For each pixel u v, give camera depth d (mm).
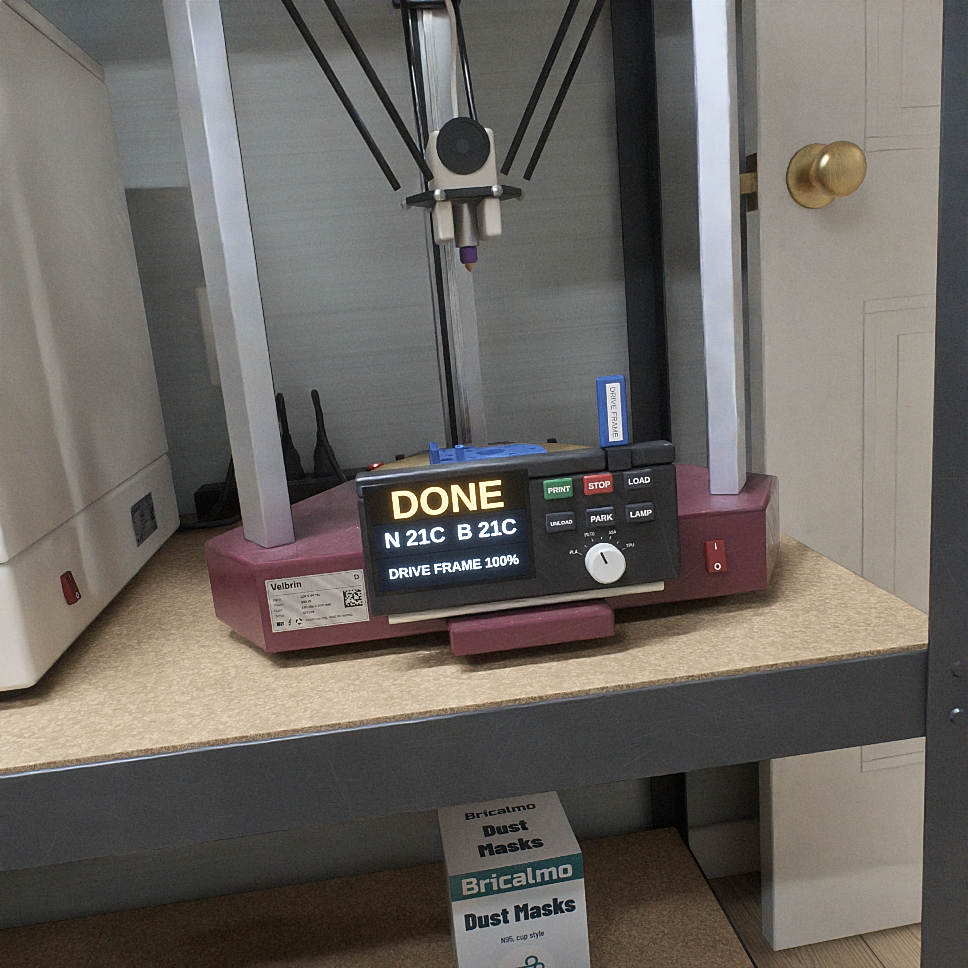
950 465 482
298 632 549
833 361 948
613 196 1051
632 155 1016
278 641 548
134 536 752
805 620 560
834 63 883
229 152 522
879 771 1066
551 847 889
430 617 528
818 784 1056
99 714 515
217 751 469
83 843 471
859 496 986
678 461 1130
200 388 1039
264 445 558
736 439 591
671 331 1093
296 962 1012
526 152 1028
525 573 521
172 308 1017
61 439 612
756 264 925
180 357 1029
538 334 1074
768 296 922
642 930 1014
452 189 613
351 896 1117
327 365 1051
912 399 970
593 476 513
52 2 938
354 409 1066
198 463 1057
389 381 1064
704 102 550
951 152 446
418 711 484
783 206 905
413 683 519
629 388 1102
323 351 1047
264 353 550
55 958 1054
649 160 1015
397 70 993
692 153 1051
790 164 894
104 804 467
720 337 580
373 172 1012
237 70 973
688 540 568
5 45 591
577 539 522
